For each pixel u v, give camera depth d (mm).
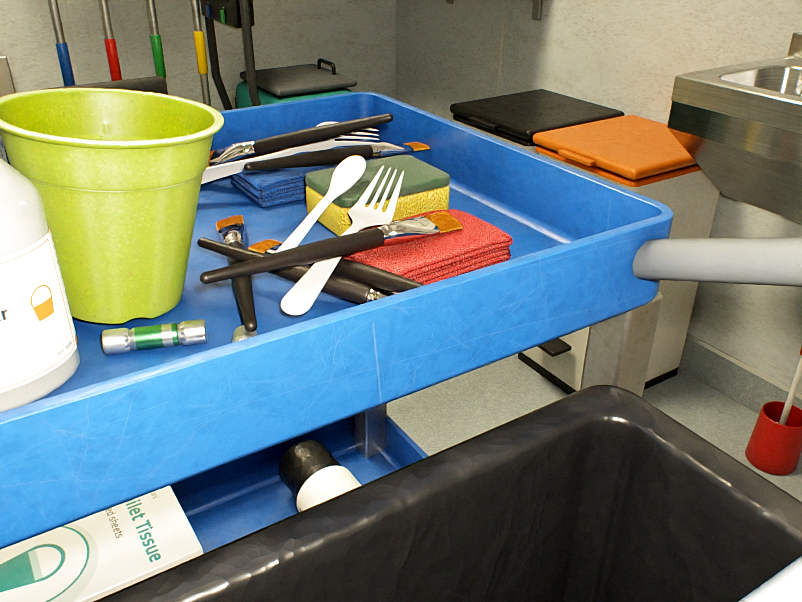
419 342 359
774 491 365
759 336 1752
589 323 429
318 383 334
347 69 2679
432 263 448
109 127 439
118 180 357
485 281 366
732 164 1353
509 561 429
